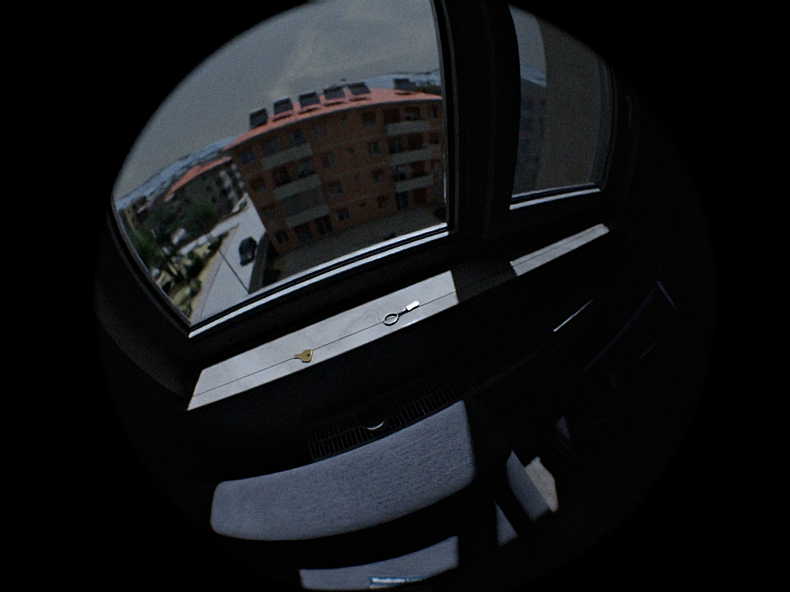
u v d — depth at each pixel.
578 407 0.701
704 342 0.171
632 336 0.451
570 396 0.769
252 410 0.405
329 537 0.236
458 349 0.614
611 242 0.702
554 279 0.615
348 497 0.274
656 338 0.351
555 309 0.634
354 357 0.426
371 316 0.401
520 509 0.400
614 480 0.603
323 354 0.353
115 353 0.147
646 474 0.488
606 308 0.995
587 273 0.761
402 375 0.572
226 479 0.746
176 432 0.337
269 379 0.324
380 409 0.497
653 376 0.346
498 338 0.603
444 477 0.287
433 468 0.302
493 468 0.297
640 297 0.756
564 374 0.930
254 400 0.385
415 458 0.320
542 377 1.178
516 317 0.659
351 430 0.470
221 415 0.371
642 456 0.606
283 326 0.406
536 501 0.374
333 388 0.474
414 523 0.569
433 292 0.426
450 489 0.278
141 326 0.230
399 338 0.447
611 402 0.515
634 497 0.417
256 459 0.631
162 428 0.302
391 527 0.611
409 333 0.450
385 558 0.393
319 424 0.482
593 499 0.582
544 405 0.906
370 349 0.430
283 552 0.405
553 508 0.643
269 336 0.391
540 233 0.542
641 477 0.499
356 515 0.250
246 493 0.263
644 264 0.689
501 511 0.476
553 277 0.601
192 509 0.177
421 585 0.292
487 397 0.649
